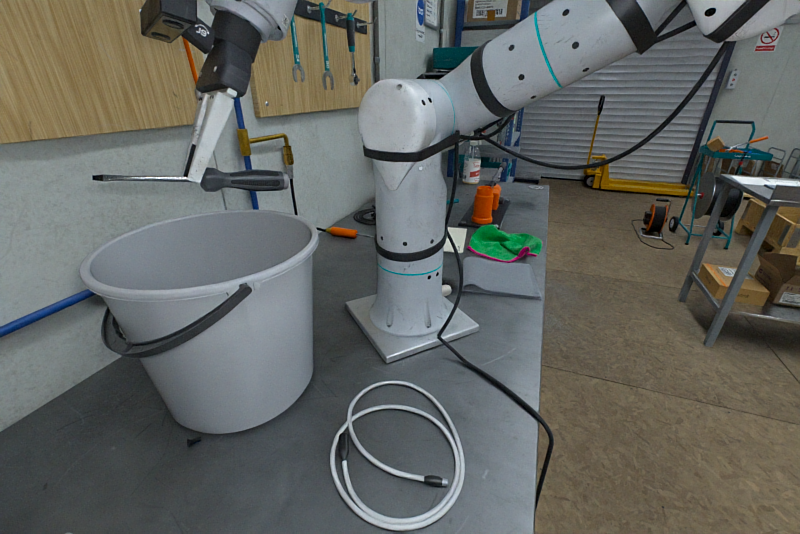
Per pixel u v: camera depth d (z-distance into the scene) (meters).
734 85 4.572
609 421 1.590
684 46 4.597
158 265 0.554
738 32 0.349
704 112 4.792
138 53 0.618
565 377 1.830
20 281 0.534
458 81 0.551
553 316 2.316
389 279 0.652
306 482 0.440
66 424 0.514
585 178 5.283
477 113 0.554
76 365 0.622
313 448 0.482
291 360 0.504
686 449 1.468
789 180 2.017
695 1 0.336
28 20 0.485
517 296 0.830
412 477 0.439
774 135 4.681
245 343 0.434
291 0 0.413
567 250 3.253
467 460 0.467
